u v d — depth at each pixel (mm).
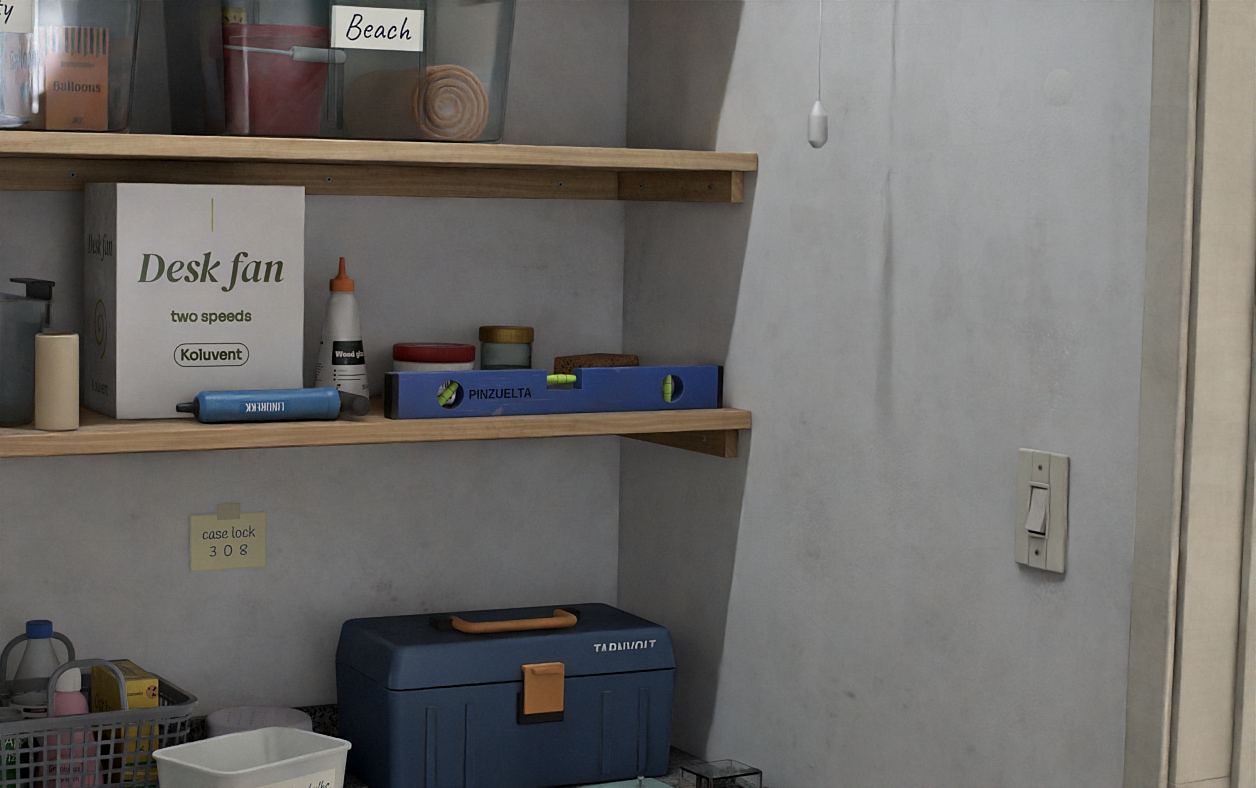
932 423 2431
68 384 2355
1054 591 2259
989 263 2338
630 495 3021
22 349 2641
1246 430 2113
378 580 2889
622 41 2991
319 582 2850
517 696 2665
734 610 2797
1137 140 2134
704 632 2862
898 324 2481
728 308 2791
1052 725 2266
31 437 2323
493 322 2936
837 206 2578
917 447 2456
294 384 2581
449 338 2907
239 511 2786
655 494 2962
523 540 2985
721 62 2790
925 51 2423
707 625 2855
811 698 2651
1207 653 2114
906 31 2452
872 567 2536
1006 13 2301
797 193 2649
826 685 2622
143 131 2689
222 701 2800
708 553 2848
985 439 2351
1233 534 2117
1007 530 2323
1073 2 2209
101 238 2541
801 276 2647
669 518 2932
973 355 2365
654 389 2720
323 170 2783
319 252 2811
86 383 2624
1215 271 2076
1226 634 2124
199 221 2515
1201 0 2052
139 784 2553
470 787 2649
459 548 2940
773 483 2712
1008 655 2326
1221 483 2103
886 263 2497
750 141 2736
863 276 2537
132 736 2544
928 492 2440
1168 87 2078
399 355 2747
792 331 2667
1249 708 2131
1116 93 2158
